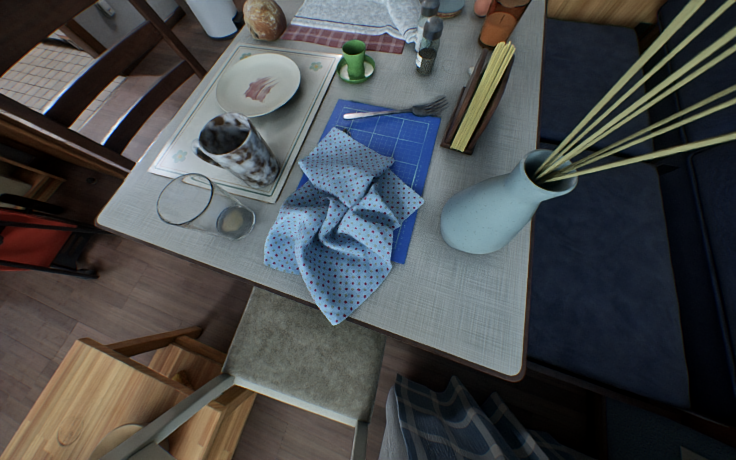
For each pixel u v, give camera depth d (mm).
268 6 453
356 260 305
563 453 571
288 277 305
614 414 723
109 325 1015
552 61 833
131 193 373
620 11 944
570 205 633
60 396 555
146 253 1130
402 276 296
